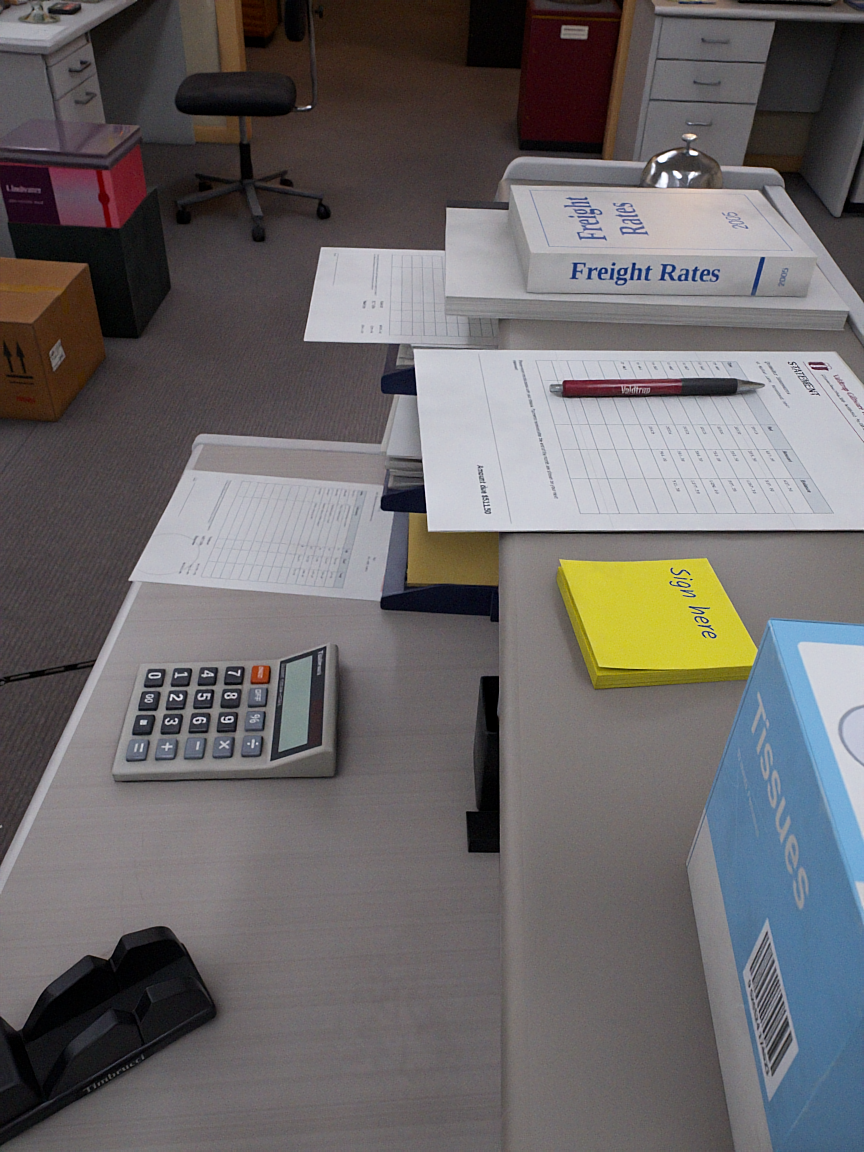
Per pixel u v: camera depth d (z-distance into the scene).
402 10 7.559
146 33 4.377
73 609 2.063
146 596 0.981
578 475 0.552
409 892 0.729
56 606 2.068
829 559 0.504
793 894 0.248
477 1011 0.661
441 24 7.187
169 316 3.194
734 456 0.574
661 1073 0.299
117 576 2.152
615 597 0.457
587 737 0.403
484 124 5.138
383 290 0.896
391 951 0.692
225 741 0.810
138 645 0.925
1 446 2.546
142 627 0.945
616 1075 0.298
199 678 0.867
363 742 0.841
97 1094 0.612
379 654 0.927
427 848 0.760
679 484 0.549
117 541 2.250
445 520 0.514
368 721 0.860
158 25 4.354
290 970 0.678
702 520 0.522
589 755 0.395
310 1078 0.623
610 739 0.402
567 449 0.574
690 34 3.755
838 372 0.663
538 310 0.716
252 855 0.749
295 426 2.680
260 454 1.195
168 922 0.704
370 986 0.671
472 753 0.836
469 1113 0.610
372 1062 0.632
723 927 0.305
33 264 2.757
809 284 0.722
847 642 0.275
